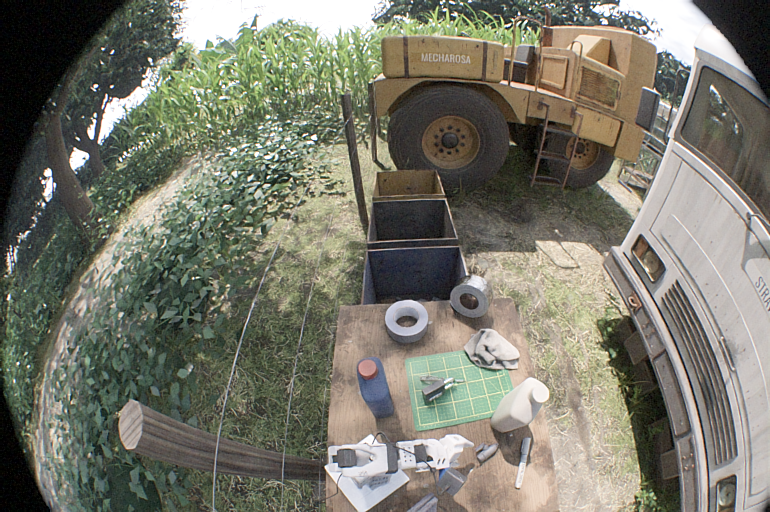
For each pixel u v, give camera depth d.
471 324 0.839
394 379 0.733
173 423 0.260
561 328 1.776
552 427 1.339
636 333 1.300
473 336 0.783
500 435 0.616
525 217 2.666
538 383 0.509
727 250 0.512
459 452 0.469
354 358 0.777
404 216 1.887
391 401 0.605
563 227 2.573
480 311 0.804
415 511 0.408
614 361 1.561
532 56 2.026
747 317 0.395
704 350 0.695
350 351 0.791
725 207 0.468
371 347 0.799
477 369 0.739
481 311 0.802
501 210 2.741
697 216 0.688
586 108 1.797
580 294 1.972
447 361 0.759
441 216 1.897
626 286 1.341
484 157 2.465
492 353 0.734
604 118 1.821
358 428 0.645
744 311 0.417
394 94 1.872
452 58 1.599
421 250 1.460
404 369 0.751
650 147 2.883
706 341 0.686
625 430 1.226
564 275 2.112
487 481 0.542
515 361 0.739
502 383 0.706
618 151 2.101
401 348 0.794
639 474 0.996
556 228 2.554
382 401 0.536
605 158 2.639
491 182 3.183
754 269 0.335
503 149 2.363
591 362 1.581
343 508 0.506
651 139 2.583
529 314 1.868
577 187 3.058
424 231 2.008
